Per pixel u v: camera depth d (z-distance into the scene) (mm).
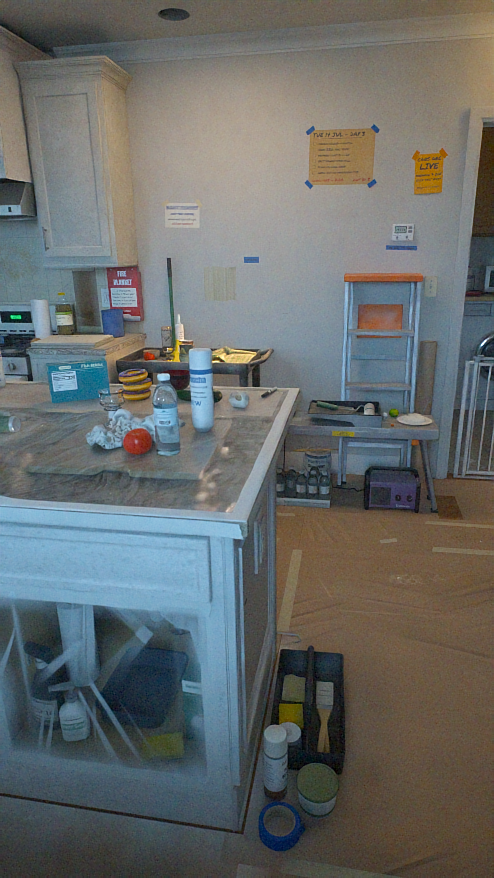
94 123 2979
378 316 3354
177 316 3599
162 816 1486
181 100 3193
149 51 3119
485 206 4927
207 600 1208
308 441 3719
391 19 2840
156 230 3449
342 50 2984
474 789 1553
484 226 4983
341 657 1954
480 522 3047
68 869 1369
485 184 4873
